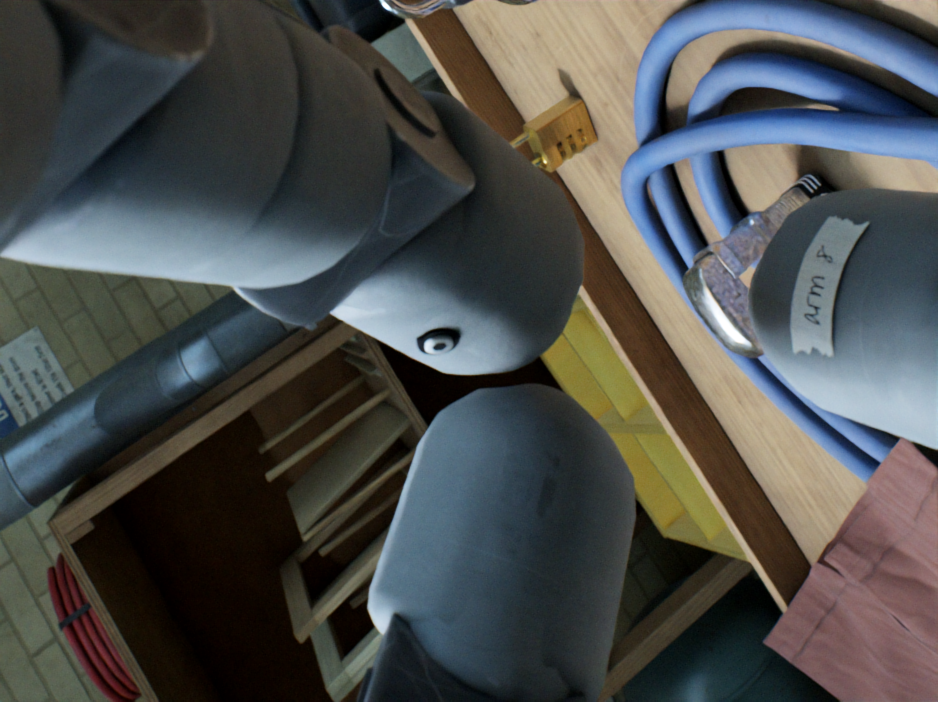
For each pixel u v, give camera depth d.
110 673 1.739
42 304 2.268
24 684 2.088
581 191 0.604
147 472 1.752
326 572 2.229
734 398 0.566
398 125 0.065
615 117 0.510
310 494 1.990
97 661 1.730
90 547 1.814
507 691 0.071
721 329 0.356
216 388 2.210
